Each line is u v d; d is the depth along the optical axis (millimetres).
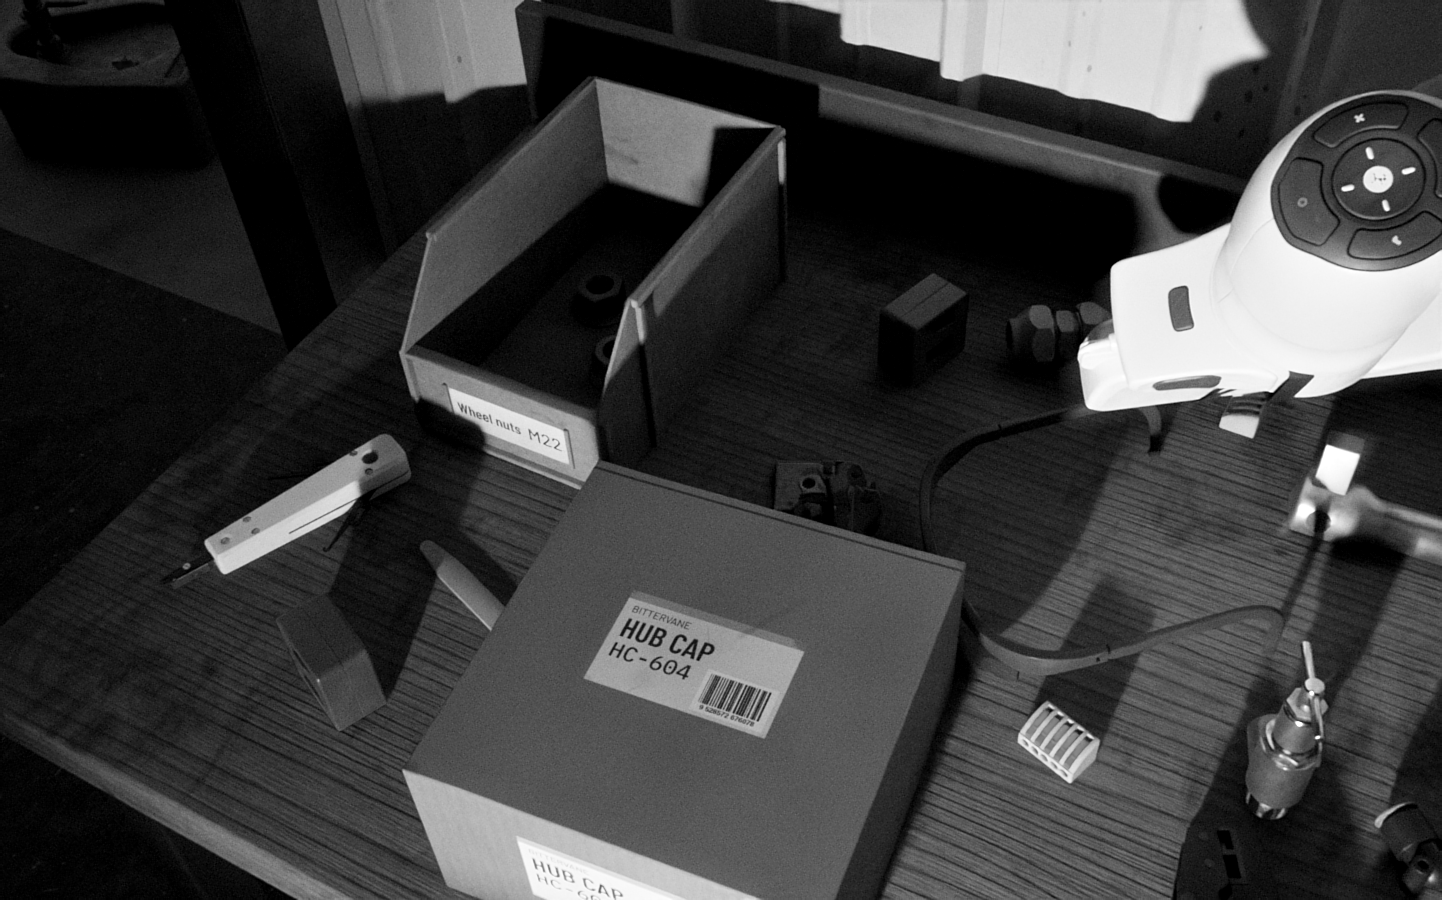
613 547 742
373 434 962
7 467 2171
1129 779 760
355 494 911
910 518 888
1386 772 755
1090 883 723
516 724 674
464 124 1319
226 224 2543
